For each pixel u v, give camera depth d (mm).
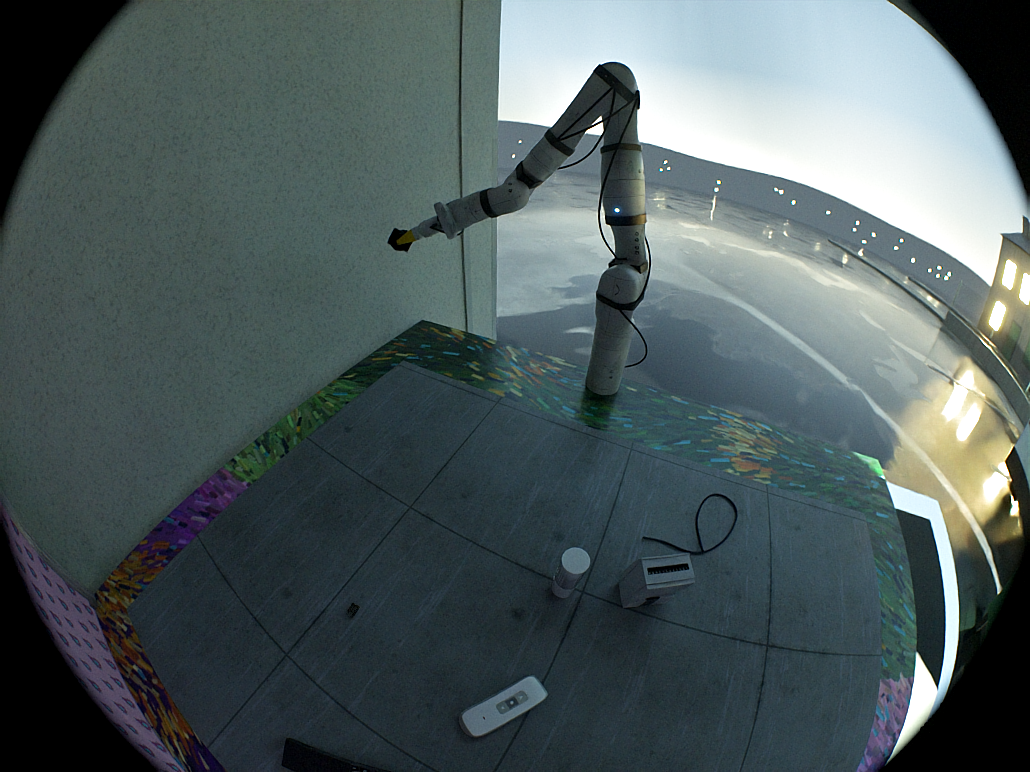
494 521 535
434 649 355
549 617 402
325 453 628
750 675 290
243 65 350
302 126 543
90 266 251
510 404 785
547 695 309
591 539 509
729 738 218
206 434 566
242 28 291
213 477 531
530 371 897
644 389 848
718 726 239
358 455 633
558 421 743
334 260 779
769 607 373
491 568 465
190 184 386
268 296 641
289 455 612
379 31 558
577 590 437
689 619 383
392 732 250
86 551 246
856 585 353
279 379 731
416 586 431
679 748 225
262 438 642
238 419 642
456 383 843
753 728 219
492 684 321
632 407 788
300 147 565
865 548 409
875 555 389
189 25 188
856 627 288
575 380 871
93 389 301
